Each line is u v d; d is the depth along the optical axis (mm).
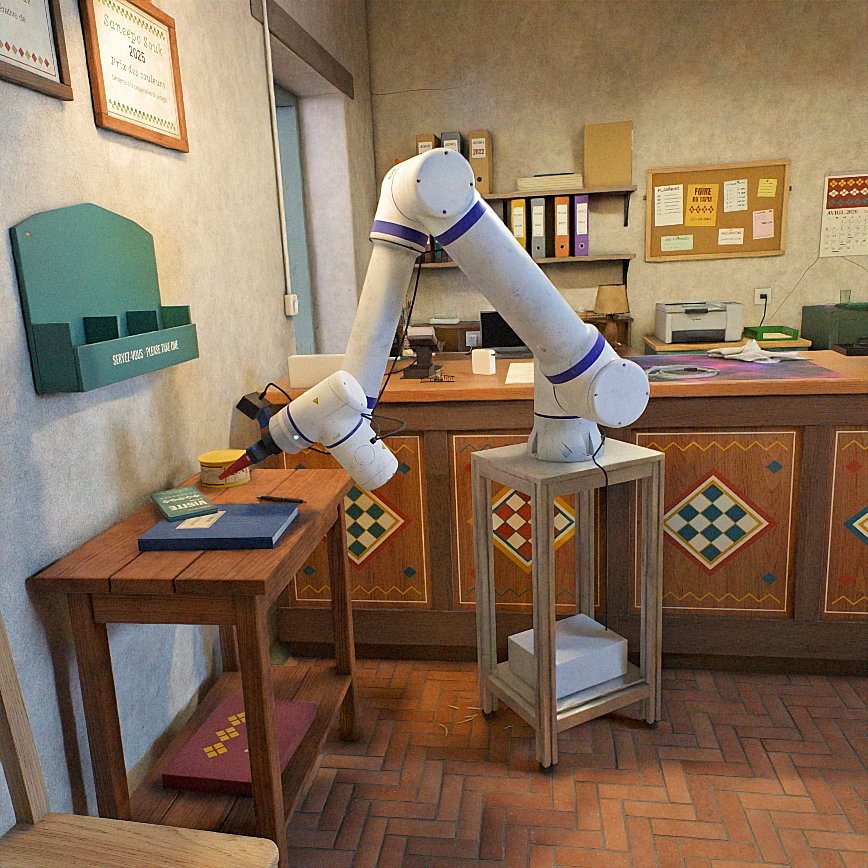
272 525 1554
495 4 4211
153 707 1876
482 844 1748
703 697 2274
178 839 1175
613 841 1743
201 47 2197
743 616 2328
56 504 1512
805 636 2299
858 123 4097
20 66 1417
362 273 4117
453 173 1521
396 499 2401
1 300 1370
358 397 1573
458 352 4414
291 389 2380
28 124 1451
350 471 1626
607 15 4148
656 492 1980
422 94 4361
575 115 4275
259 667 1431
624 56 4179
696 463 2247
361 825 1823
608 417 1732
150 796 1658
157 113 1911
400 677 2449
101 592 1403
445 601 2439
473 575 2421
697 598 2335
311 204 3926
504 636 2434
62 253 1519
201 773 1668
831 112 4103
